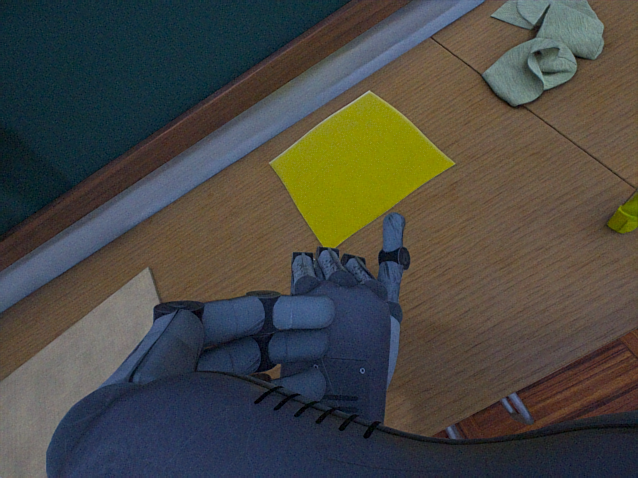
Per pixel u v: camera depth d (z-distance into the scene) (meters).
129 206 0.553
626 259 0.314
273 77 0.447
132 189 0.531
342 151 0.492
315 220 0.455
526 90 0.420
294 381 0.131
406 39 0.524
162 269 0.517
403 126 0.472
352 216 0.438
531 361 0.306
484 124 0.430
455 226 0.385
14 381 0.518
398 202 0.424
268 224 0.483
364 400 0.165
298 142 0.531
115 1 0.333
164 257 0.527
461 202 0.395
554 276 0.329
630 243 0.319
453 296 0.354
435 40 0.526
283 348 0.133
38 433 0.459
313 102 0.543
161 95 0.419
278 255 0.453
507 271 0.346
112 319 0.502
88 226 0.550
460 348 0.331
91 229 0.557
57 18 0.325
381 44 0.513
